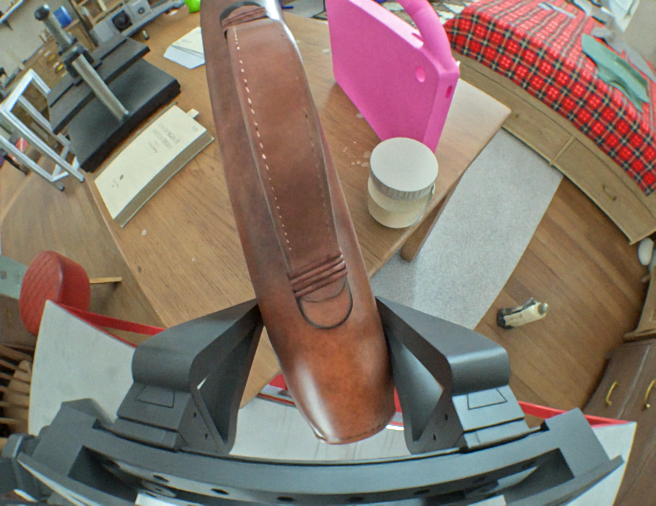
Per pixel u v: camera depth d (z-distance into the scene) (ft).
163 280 1.198
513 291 3.527
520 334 3.318
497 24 2.975
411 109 0.931
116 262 4.261
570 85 2.750
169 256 1.236
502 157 4.248
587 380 2.912
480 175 4.158
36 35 3.282
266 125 0.233
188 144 1.351
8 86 2.983
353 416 0.333
